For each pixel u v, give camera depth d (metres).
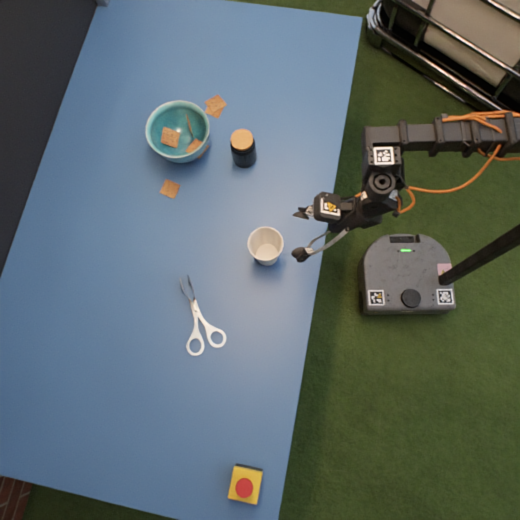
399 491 1.674
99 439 1.109
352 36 1.376
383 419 1.742
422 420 1.734
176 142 1.276
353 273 1.896
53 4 1.238
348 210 0.840
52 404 1.136
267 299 1.178
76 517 1.704
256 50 1.380
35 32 1.187
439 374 1.775
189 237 1.233
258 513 1.049
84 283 1.214
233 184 1.268
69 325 1.186
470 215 1.937
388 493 1.674
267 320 1.164
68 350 1.169
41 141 1.304
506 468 1.674
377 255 1.747
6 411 1.137
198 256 1.218
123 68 1.387
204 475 1.076
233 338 1.156
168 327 1.172
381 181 0.743
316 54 1.366
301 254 0.983
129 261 1.224
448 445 1.706
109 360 1.157
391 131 0.745
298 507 1.677
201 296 1.189
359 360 1.803
